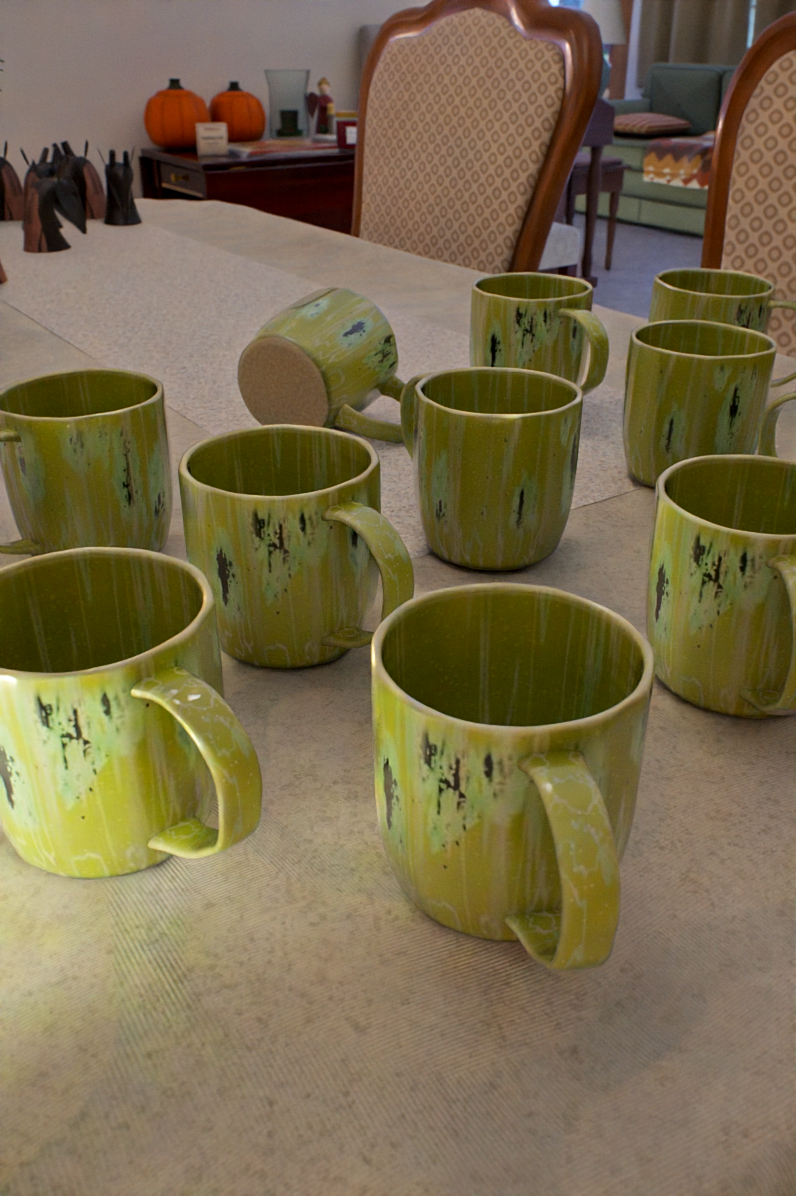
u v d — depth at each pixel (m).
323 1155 0.278
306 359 0.695
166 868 0.371
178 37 2.955
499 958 0.337
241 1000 0.322
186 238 1.433
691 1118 0.280
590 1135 0.280
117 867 0.359
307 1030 0.312
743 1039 0.304
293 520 0.438
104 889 0.362
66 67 2.822
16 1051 0.305
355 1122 0.286
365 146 1.616
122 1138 0.282
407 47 1.524
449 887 0.326
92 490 0.533
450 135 1.446
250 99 2.959
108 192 1.513
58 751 0.327
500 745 0.293
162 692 0.318
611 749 0.303
